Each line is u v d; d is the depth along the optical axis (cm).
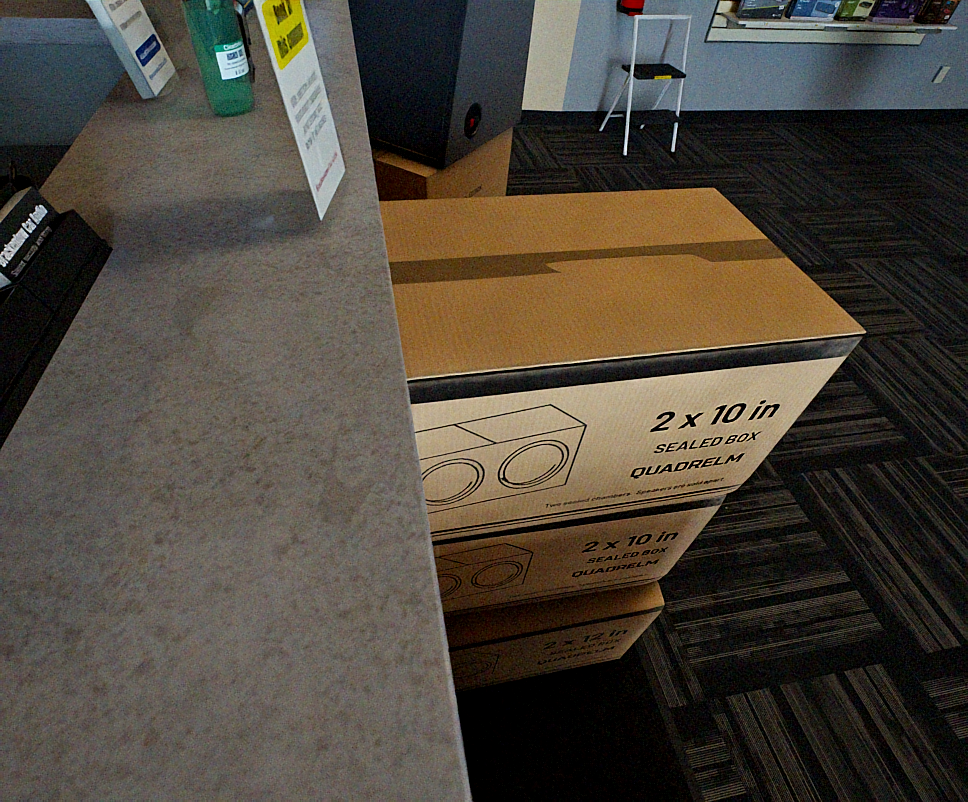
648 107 395.6
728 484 86.7
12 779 20.8
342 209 51.7
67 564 26.6
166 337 38.1
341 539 28.4
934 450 198.9
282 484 30.5
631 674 139.1
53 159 113.3
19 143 116.7
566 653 126.6
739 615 151.9
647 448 73.1
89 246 42.1
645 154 367.1
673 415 68.3
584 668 139.4
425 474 66.8
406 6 113.5
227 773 21.3
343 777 21.4
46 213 40.1
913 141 415.0
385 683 23.8
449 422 60.0
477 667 120.1
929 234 313.4
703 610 152.3
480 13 112.3
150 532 28.0
